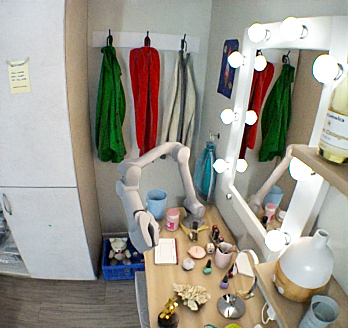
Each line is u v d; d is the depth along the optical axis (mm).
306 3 545
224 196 1260
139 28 1366
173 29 1403
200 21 1405
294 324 377
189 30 1421
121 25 1338
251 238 948
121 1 1270
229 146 1098
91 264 1477
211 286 856
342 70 424
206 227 1171
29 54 878
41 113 1004
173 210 1131
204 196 1364
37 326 1176
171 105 1480
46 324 1213
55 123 1038
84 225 1347
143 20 1347
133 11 1311
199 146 1751
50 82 953
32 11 795
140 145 1579
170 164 1834
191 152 1819
